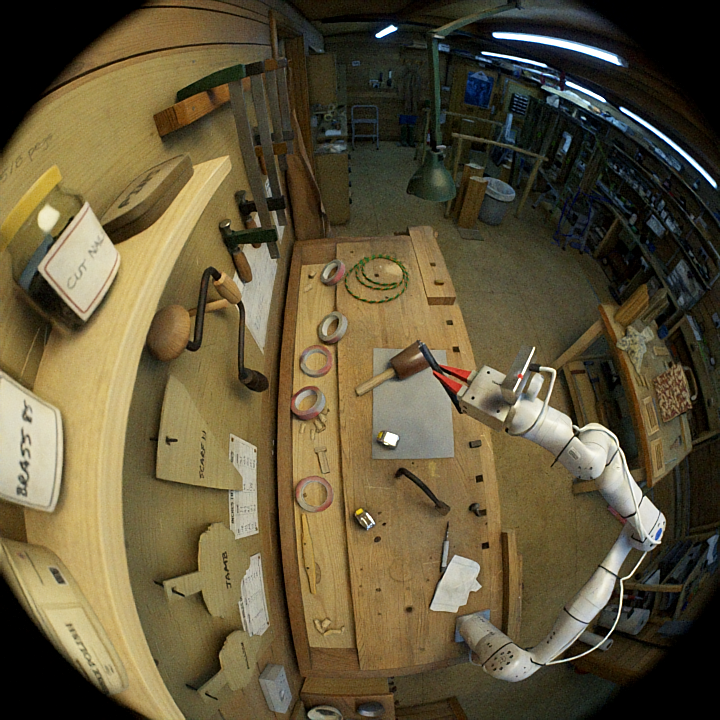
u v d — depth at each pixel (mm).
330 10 649
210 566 261
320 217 1216
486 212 2553
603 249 2490
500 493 1505
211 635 213
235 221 519
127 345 107
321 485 784
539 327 2064
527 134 2652
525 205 2999
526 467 1570
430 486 749
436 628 533
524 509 1442
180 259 326
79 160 87
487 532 676
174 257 148
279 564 660
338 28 1375
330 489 753
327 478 794
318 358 970
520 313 2121
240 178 509
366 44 2030
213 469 343
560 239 2702
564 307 2183
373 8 671
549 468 1554
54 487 55
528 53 929
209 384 426
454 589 582
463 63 2213
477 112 3114
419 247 1176
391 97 3008
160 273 134
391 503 728
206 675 138
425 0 399
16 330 68
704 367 1045
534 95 2452
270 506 703
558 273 2393
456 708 585
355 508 721
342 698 369
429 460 784
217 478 348
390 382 888
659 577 671
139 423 235
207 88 190
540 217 2893
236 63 295
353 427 828
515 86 2405
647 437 834
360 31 1738
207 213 389
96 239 91
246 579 399
